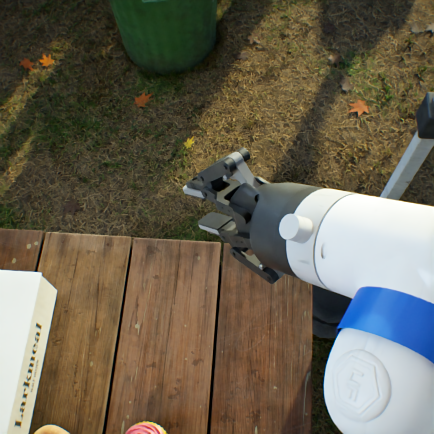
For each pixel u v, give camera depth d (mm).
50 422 716
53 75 2108
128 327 766
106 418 729
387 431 301
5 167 1941
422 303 305
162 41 1923
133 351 752
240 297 780
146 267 803
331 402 328
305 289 783
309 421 709
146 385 732
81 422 715
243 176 449
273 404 719
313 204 390
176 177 1906
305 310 770
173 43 1938
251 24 2197
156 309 776
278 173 1898
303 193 409
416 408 297
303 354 745
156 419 714
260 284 788
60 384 736
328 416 1557
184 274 797
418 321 301
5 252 818
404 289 313
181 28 1875
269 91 2055
